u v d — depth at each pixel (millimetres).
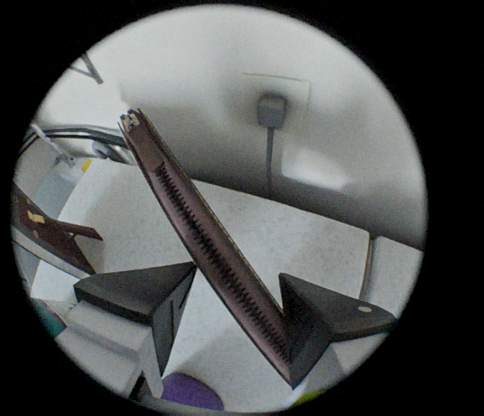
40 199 687
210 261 73
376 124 147
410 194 192
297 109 185
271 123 194
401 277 178
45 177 689
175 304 55
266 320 65
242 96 209
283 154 279
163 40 155
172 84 225
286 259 236
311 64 131
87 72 209
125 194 342
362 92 126
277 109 173
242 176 393
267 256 243
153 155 86
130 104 295
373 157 189
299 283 72
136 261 276
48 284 289
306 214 257
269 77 163
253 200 283
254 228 264
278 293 219
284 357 59
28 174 610
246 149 308
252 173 367
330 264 219
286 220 260
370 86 114
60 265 183
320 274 217
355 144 191
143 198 328
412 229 249
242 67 169
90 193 372
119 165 388
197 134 320
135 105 294
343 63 111
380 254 205
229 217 279
